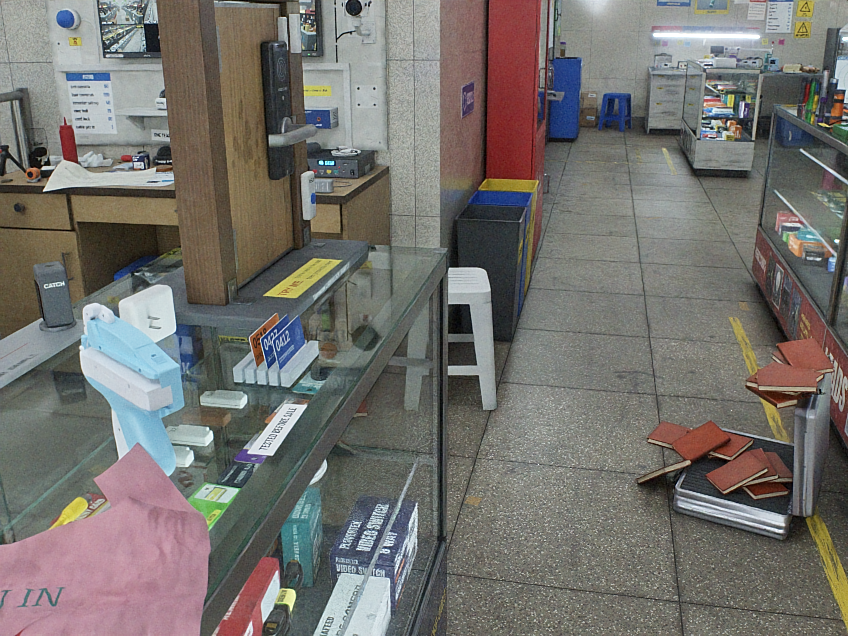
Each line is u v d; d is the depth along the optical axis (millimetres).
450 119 3317
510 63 4117
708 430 2500
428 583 1551
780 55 10091
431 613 1572
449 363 3371
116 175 3042
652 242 5158
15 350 1007
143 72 3267
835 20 9821
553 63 9030
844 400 2605
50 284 1044
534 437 2774
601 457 2644
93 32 3253
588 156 8349
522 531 2266
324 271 1294
